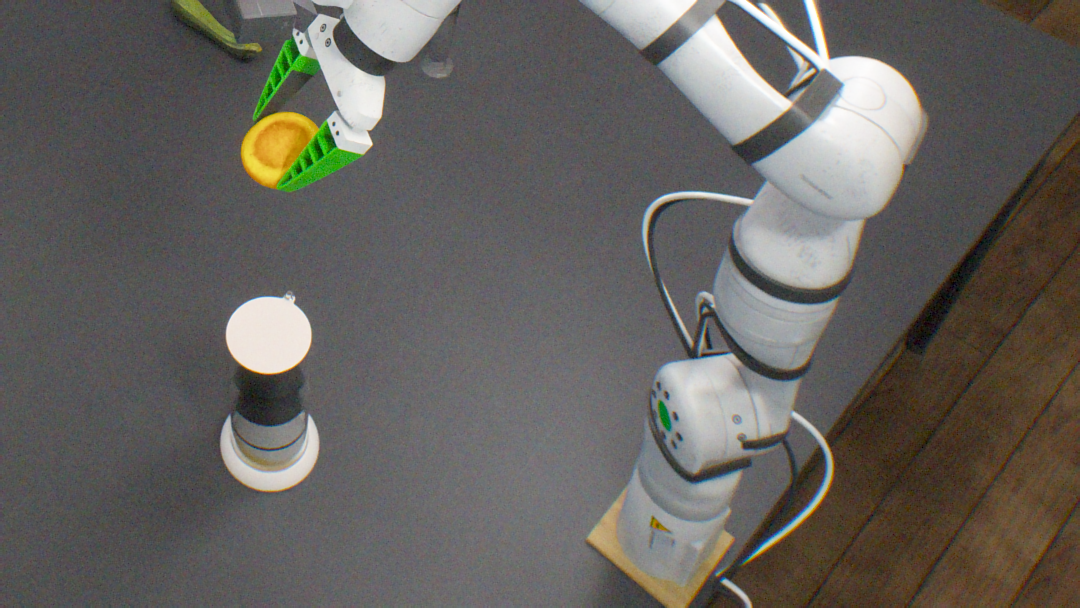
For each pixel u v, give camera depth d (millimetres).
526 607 1592
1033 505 2454
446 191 1965
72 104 2083
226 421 1723
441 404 1751
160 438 1727
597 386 1766
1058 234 2806
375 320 1830
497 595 1600
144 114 2068
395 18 1182
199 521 1659
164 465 1704
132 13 2206
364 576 1615
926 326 2587
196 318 1836
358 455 1708
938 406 2568
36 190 1979
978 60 2112
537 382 1770
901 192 1957
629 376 1774
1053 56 2115
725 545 1628
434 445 1716
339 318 1833
